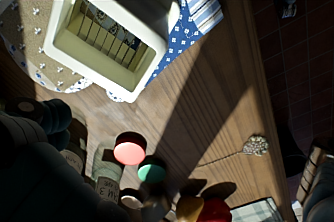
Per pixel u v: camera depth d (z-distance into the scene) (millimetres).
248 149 412
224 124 372
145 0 198
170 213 596
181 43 259
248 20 259
